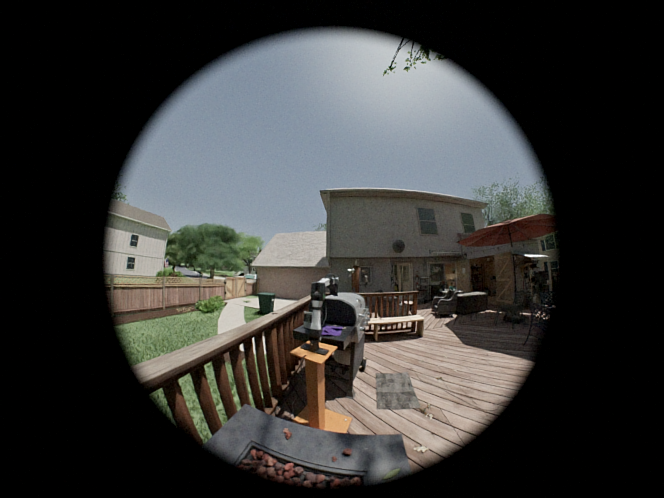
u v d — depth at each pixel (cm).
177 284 426.8
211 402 35.2
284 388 112.0
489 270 502.9
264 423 35.3
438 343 198.9
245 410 39.7
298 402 100.2
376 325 257.4
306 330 111.1
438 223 579.2
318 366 75.2
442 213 582.3
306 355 73.3
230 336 63.3
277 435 30.7
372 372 153.6
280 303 854.0
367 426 70.7
